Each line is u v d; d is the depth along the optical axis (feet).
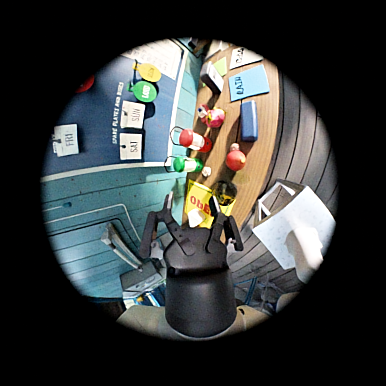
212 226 0.346
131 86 0.341
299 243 0.385
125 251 1.092
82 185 0.472
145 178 1.087
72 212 0.401
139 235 1.355
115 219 0.877
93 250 0.651
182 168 0.981
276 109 0.315
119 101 0.392
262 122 0.477
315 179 0.793
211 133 0.994
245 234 3.145
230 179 0.949
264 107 0.391
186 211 1.881
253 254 2.749
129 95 0.417
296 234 0.505
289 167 1.489
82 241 0.506
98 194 0.656
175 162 1.009
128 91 0.382
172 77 0.524
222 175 1.030
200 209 1.490
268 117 0.410
